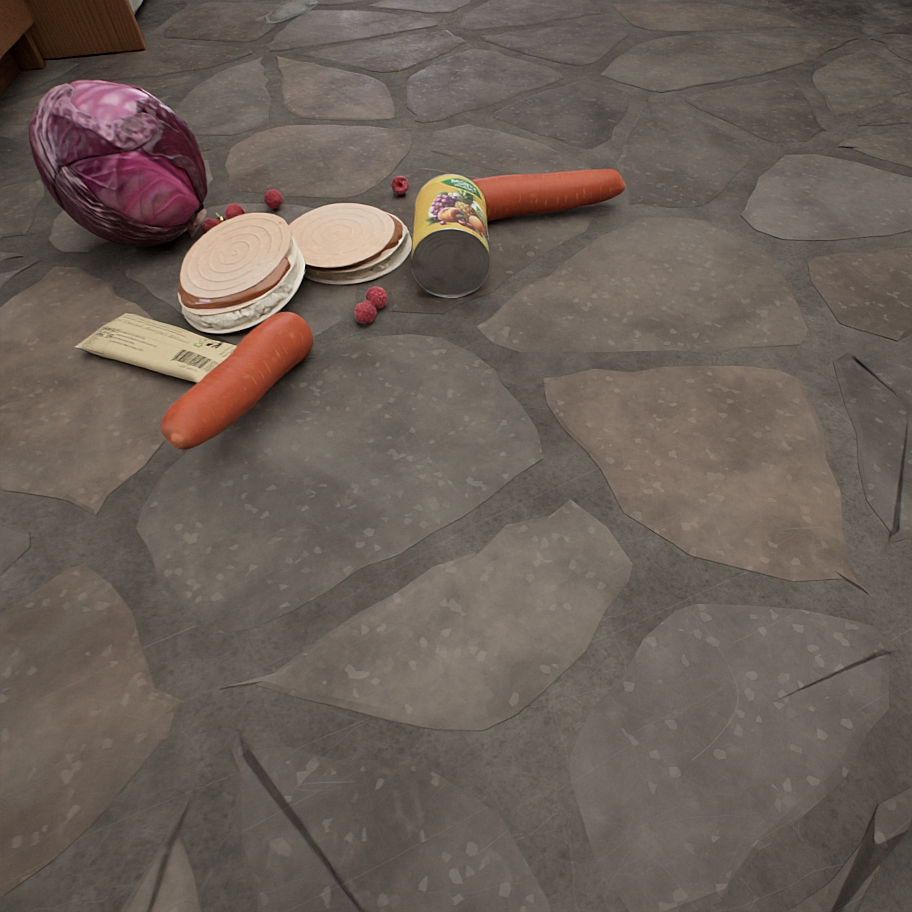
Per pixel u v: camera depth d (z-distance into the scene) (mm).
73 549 426
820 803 309
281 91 935
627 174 722
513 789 320
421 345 544
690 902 286
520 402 496
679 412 480
